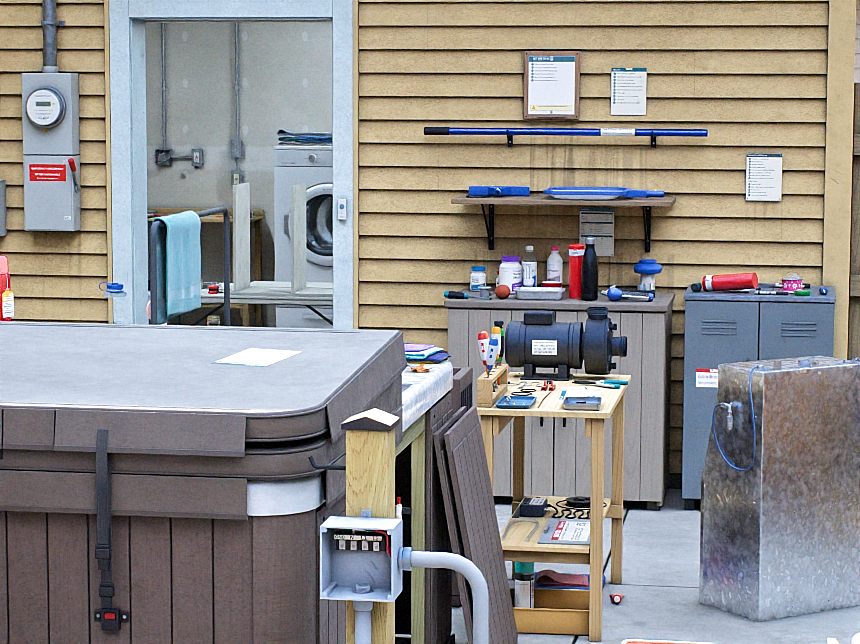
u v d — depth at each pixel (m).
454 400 7.278
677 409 9.461
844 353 9.289
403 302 9.603
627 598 7.499
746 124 9.277
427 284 9.589
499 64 9.418
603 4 9.322
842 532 7.337
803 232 9.278
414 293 9.597
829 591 7.333
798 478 7.210
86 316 9.860
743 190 9.297
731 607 7.297
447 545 6.626
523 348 7.527
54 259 9.864
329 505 4.829
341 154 9.564
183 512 4.723
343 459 4.973
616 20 9.308
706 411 8.926
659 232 9.381
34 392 4.911
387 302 9.615
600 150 9.391
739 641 6.935
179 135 14.447
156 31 14.394
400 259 9.599
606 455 8.996
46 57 9.671
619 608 7.359
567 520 7.313
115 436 4.715
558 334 7.514
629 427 8.967
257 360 5.277
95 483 4.750
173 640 4.798
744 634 7.022
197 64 14.372
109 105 9.714
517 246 9.498
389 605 4.562
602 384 7.361
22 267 9.888
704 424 8.933
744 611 7.239
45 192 9.711
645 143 9.345
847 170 9.201
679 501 9.208
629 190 9.151
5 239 9.891
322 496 4.849
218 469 4.704
